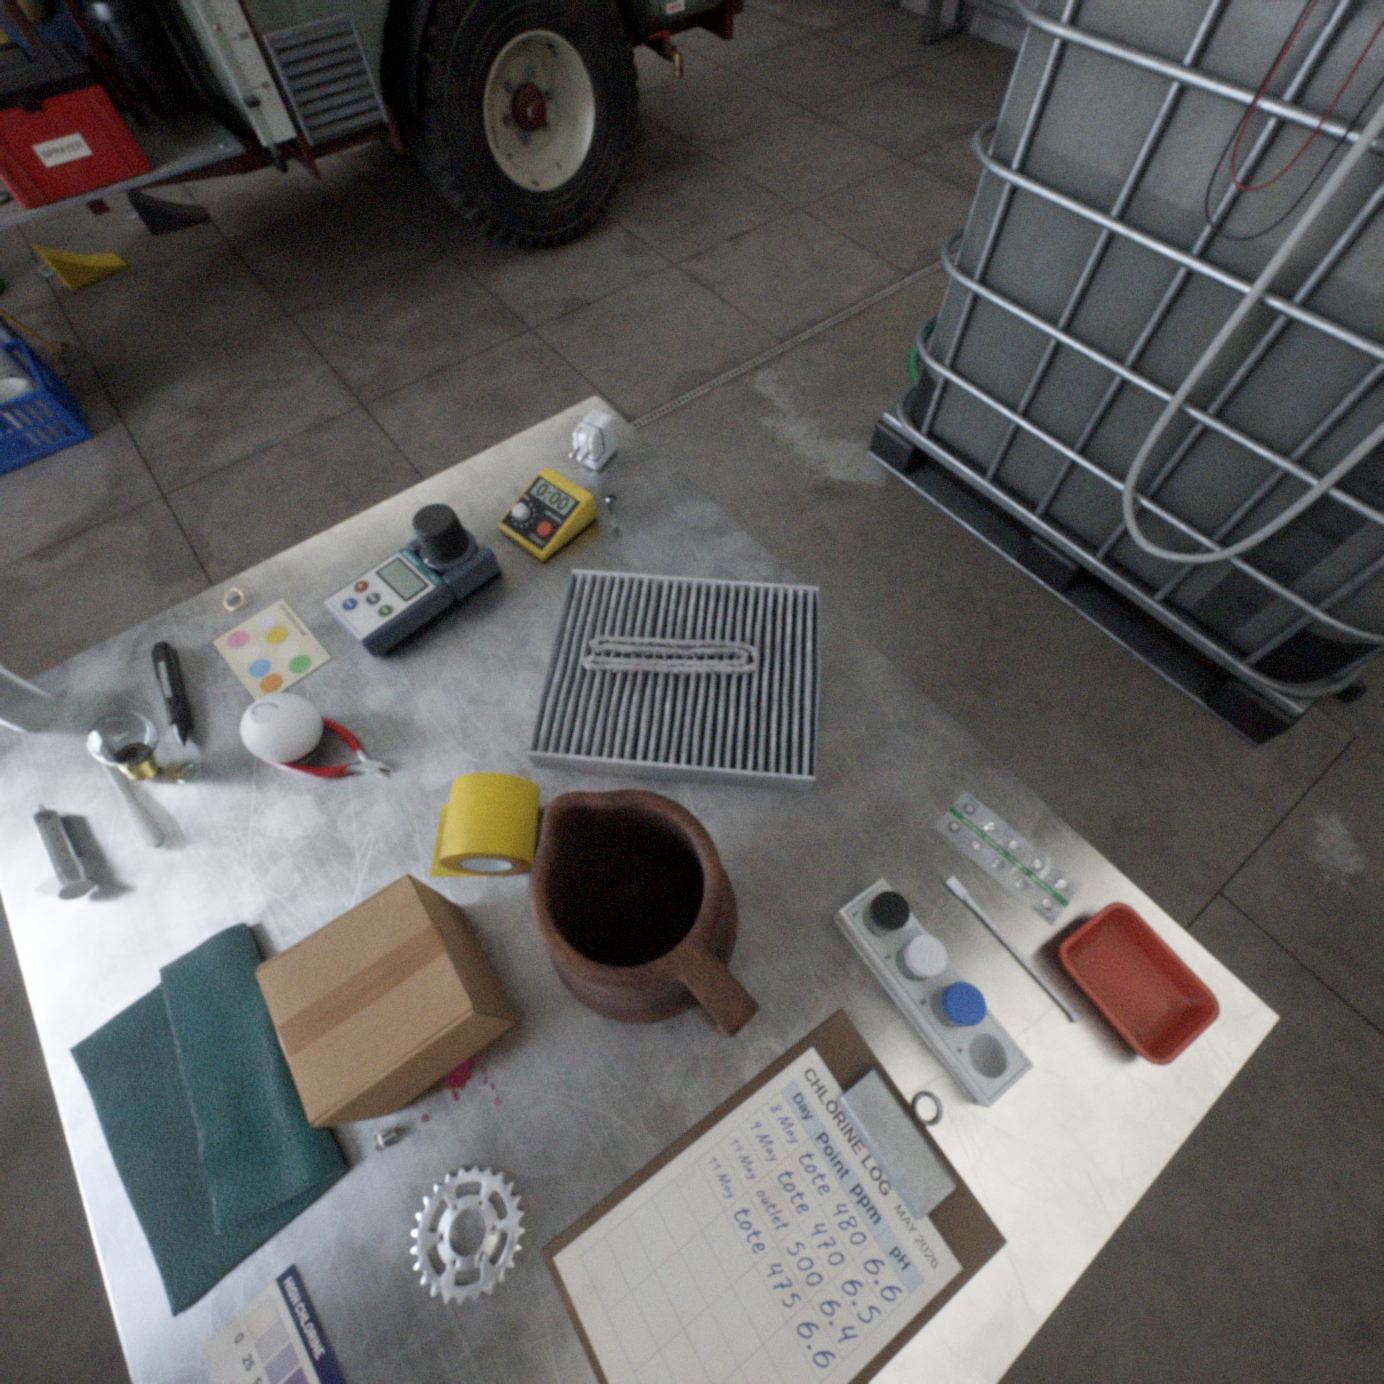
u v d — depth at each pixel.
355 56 1.735
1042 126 1.154
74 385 2.108
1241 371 1.104
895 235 2.466
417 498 0.751
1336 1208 1.067
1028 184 1.187
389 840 0.560
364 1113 0.413
